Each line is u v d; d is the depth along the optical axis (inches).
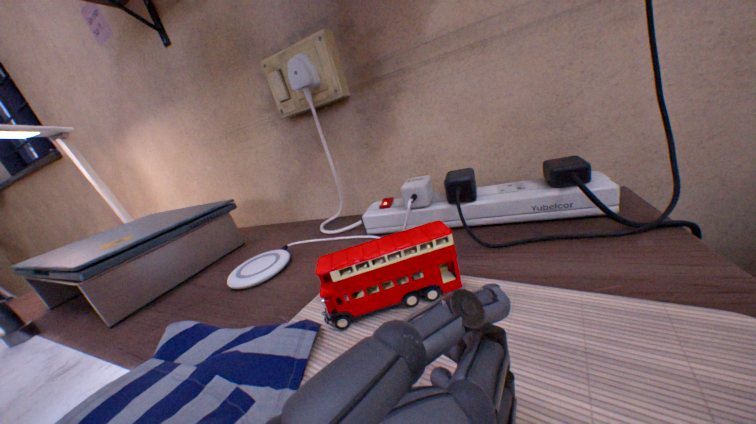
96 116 29.24
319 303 10.36
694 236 8.56
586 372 5.54
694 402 4.64
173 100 23.58
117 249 13.42
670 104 11.66
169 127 25.24
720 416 4.40
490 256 10.50
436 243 8.39
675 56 11.05
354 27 15.39
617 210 10.58
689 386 4.87
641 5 10.86
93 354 11.70
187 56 21.01
